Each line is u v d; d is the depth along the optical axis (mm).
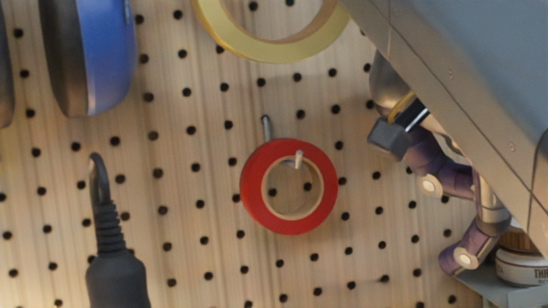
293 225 819
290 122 863
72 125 815
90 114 756
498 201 800
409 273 916
